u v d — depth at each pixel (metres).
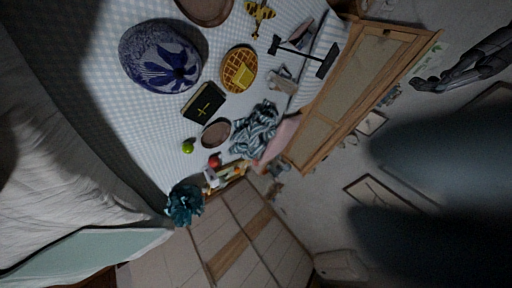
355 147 1.201
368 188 1.190
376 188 1.137
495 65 0.179
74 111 0.250
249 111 0.710
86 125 0.278
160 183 0.587
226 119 0.619
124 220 0.392
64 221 0.246
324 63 0.378
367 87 0.885
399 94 0.880
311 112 1.267
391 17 0.800
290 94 0.769
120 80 0.274
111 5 0.201
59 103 0.227
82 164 0.243
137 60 0.210
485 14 0.539
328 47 0.647
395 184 1.028
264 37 0.465
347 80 0.969
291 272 1.862
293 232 2.299
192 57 0.262
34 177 0.175
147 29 0.210
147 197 0.579
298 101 0.900
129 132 0.353
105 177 0.307
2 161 0.143
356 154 1.210
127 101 0.306
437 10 0.651
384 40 0.752
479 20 0.558
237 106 0.618
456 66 0.208
